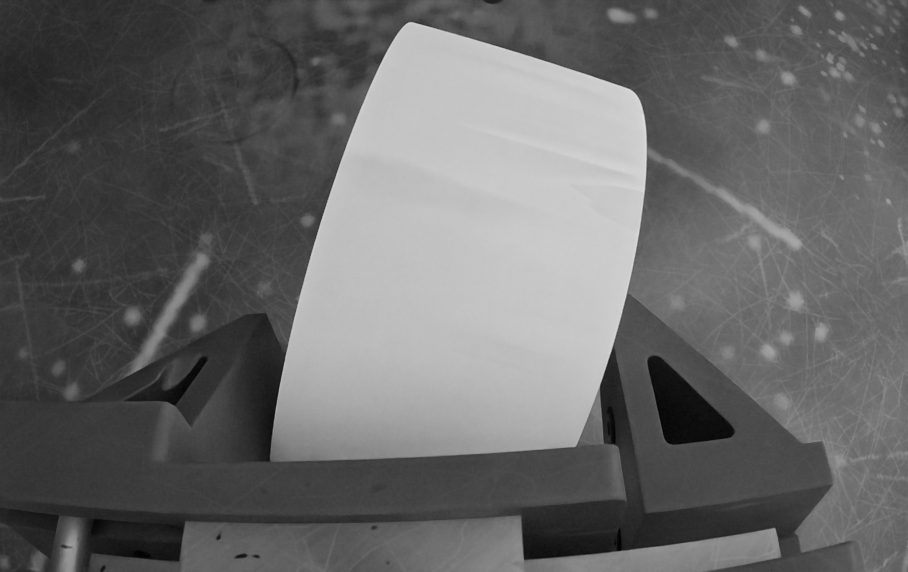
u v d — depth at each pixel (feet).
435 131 0.387
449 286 0.369
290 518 0.255
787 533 0.366
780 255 0.937
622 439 0.381
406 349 0.372
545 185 0.384
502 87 0.417
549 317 0.371
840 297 0.916
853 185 0.975
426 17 1.066
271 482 0.262
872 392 0.870
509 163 0.386
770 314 0.909
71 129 1.010
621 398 0.379
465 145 0.386
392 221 0.369
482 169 0.381
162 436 0.281
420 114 0.390
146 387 0.351
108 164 0.988
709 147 0.992
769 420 0.348
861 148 0.997
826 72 1.044
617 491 0.248
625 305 0.415
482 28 1.059
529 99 0.415
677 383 0.382
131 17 1.081
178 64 1.044
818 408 0.865
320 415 0.388
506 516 0.254
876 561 0.789
